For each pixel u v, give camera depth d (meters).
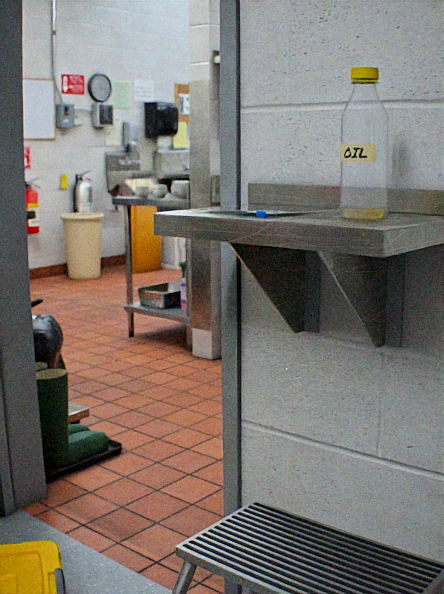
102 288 5.986
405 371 1.155
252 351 1.356
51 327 2.764
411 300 1.130
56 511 2.203
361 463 1.237
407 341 1.145
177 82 7.596
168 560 1.935
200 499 2.305
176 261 6.908
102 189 6.981
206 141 3.693
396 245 0.898
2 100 1.992
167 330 4.559
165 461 2.601
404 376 1.158
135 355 3.993
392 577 1.043
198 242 3.835
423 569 1.060
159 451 2.691
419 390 1.144
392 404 1.180
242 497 1.432
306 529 1.199
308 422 1.297
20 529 2.079
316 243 0.932
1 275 2.070
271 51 1.223
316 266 1.231
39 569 1.596
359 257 1.066
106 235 7.097
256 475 1.398
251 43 1.247
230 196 1.317
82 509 2.222
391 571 1.060
